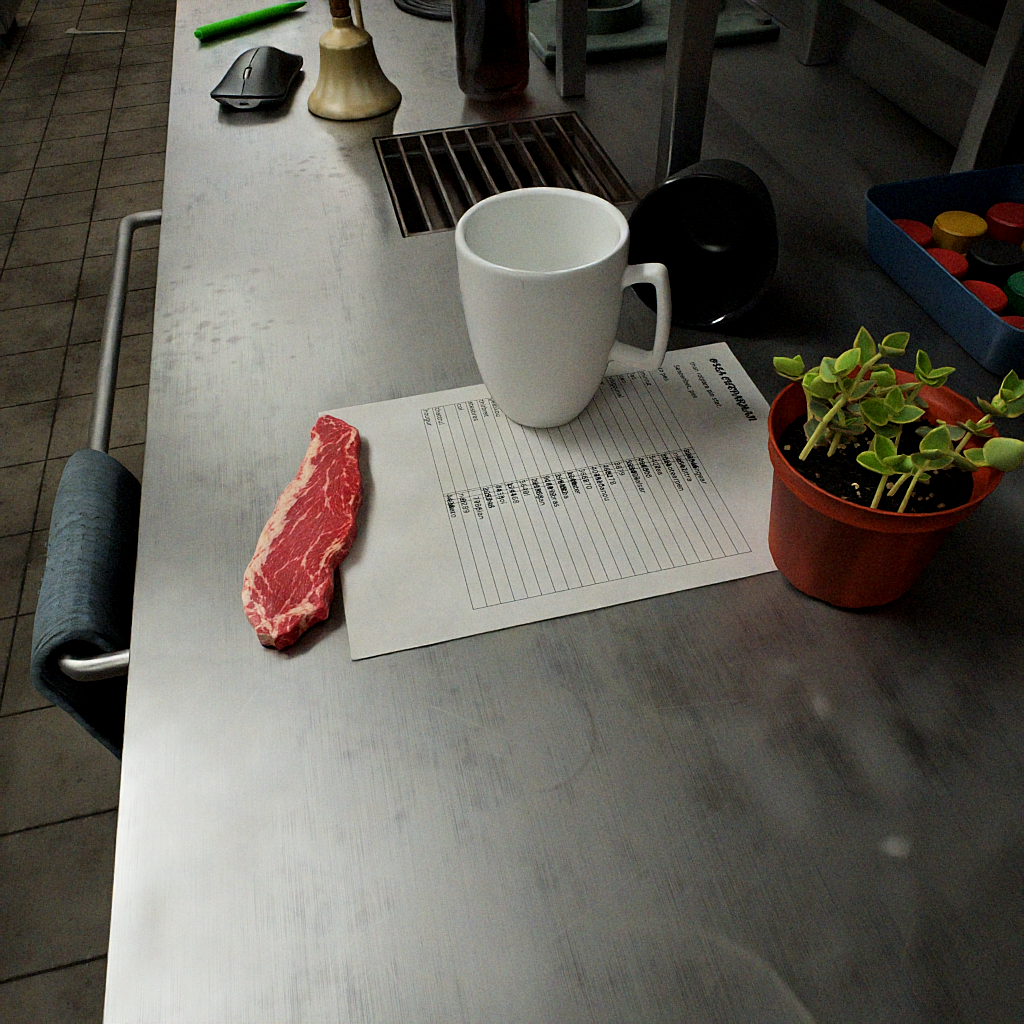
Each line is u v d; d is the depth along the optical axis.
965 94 0.657
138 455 1.762
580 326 0.407
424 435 0.469
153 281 2.214
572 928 0.295
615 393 0.488
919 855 0.308
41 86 3.143
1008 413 0.343
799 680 0.359
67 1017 1.064
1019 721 0.343
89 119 2.927
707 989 0.281
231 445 0.470
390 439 0.468
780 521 0.375
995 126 0.605
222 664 0.373
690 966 0.286
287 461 0.460
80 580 0.429
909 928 0.292
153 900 0.306
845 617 0.380
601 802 0.326
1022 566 0.396
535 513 0.427
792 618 0.380
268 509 0.436
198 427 0.481
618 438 0.463
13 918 1.146
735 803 0.324
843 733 0.342
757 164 0.675
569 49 0.746
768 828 0.317
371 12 0.949
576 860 0.311
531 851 0.314
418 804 0.327
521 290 0.390
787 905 0.298
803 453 0.362
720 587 0.393
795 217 0.617
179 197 0.668
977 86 0.610
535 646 0.375
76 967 1.102
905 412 0.339
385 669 0.369
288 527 0.413
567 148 0.720
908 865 0.306
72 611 0.413
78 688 0.470
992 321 0.465
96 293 2.183
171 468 0.459
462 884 0.307
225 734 0.350
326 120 0.758
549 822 0.321
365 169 0.691
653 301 0.530
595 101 0.767
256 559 0.401
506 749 0.342
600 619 0.383
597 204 0.428
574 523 0.422
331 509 0.420
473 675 0.366
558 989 0.283
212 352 0.529
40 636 0.411
